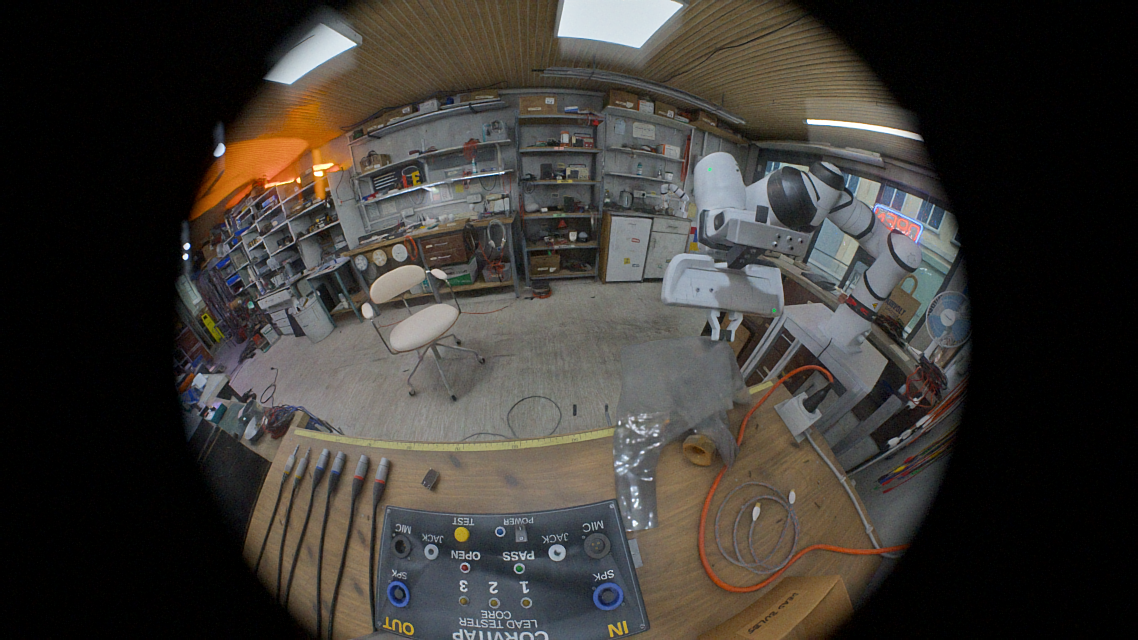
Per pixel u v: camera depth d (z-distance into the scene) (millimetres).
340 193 1352
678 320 2044
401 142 1427
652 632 100
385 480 226
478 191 2040
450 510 220
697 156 1997
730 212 194
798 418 277
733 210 192
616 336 1836
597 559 149
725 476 255
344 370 1379
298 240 1319
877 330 425
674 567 165
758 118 1165
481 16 368
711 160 236
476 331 1865
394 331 1074
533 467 287
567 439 325
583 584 128
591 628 90
